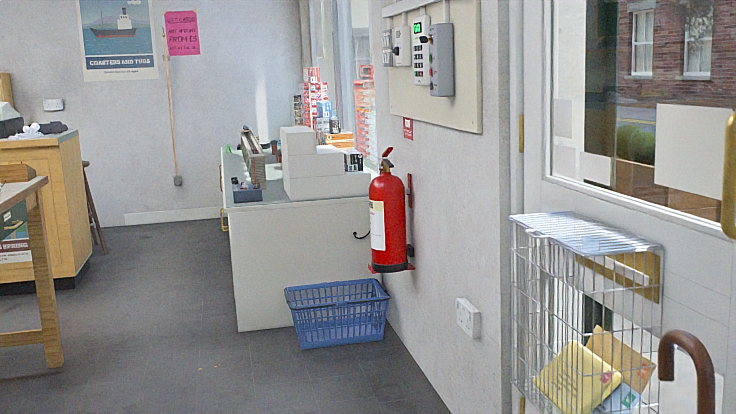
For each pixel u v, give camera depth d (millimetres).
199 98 6023
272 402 2713
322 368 3001
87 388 2908
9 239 4123
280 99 6165
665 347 990
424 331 2848
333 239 3478
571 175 1674
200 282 4317
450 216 2391
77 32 5736
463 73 2096
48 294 3070
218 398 2767
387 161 2806
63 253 4208
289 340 3328
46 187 4116
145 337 3448
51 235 4168
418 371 2930
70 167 4343
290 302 3364
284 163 3620
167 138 6027
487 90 1969
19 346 3404
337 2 4583
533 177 1839
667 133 1299
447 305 2509
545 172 1783
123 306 3930
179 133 6040
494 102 1926
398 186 2811
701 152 1210
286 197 3540
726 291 1153
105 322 3685
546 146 1770
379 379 2871
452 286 2433
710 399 914
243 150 4981
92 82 5826
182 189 6127
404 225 2859
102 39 5783
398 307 3271
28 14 5639
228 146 5559
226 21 5959
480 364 2214
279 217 3403
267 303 3466
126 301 4015
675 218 1278
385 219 2815
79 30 5735
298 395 2762
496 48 1881
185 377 2972
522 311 1974
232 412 2648
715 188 1183
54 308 3099
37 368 3134
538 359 1902
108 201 6018
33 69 5717
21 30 5649
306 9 5931
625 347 1493
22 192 2668
